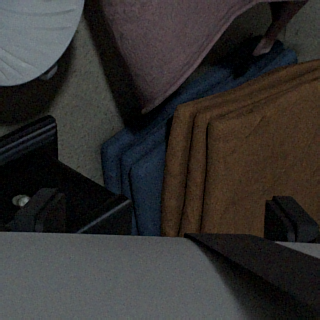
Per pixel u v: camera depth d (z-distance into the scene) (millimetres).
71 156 603
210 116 568
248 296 84
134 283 88
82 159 617
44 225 168
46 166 525
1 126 525
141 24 458
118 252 107
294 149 649
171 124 635
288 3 557
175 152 590
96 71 581
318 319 77
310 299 61
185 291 85
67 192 499
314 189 721
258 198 636
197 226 612
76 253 106
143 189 603
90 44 561
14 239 121
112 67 595
